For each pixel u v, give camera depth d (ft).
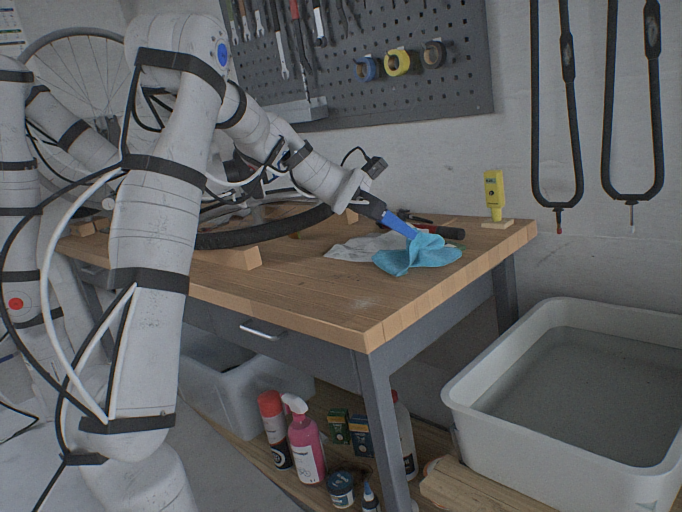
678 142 3.171
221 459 2.972
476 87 3.890
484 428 2.831
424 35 4.044
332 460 5.031
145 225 1.807
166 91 2.057
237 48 5.724
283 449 4.954
